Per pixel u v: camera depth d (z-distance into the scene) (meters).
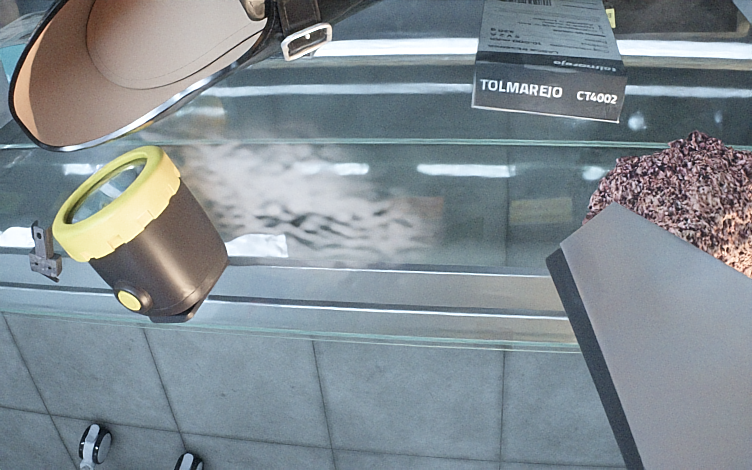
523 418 1.778
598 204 0.322
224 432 2.020
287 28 0.250
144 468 2.204
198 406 1.978
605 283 0.053
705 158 0.297
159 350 1.882
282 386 1.868
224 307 0.453
